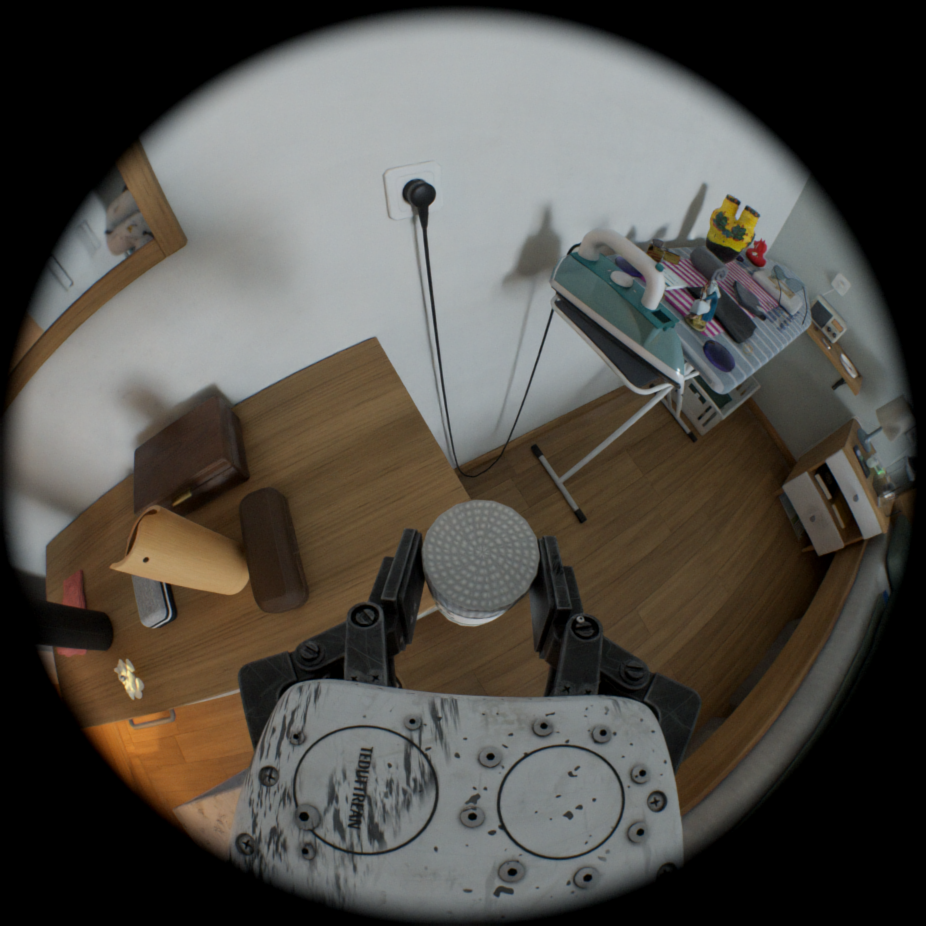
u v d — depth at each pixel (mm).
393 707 64
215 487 412
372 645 86
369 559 402
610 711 60
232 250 301
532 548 123
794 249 792
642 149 385
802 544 1128
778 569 1090
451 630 1074
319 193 302
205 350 392
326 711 60
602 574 1144
